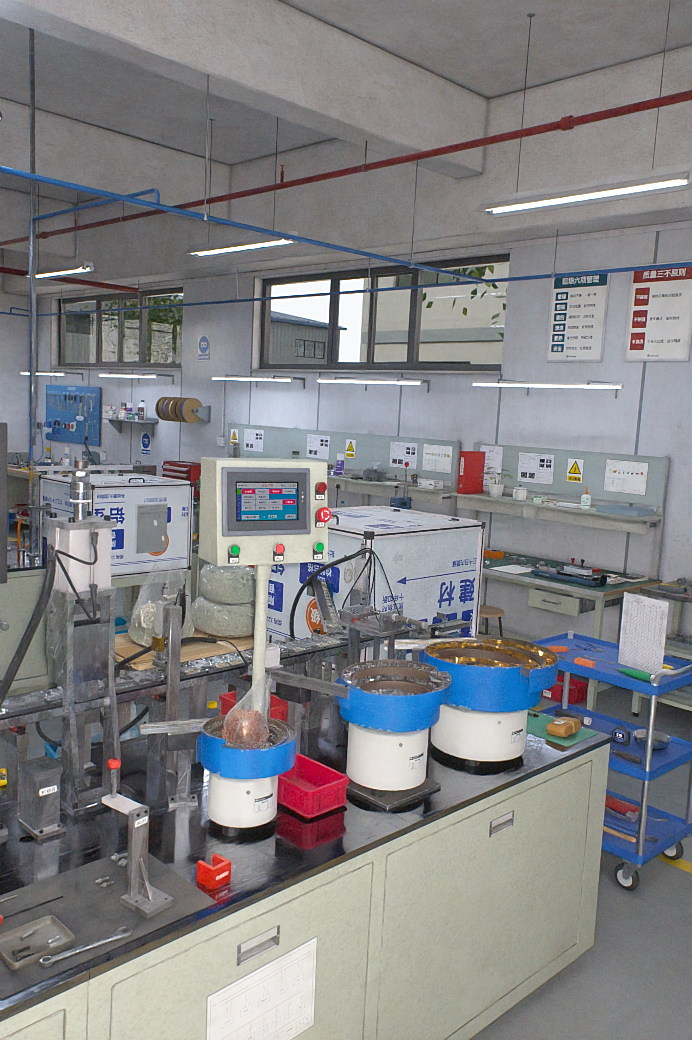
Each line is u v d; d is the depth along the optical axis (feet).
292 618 9.693
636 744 12.023
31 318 18.145
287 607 12.042
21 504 37.700
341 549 11.228
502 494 21.707
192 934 5.760
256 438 28.364
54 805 6.829
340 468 25.070
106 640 7.284
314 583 11.560
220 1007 6.010
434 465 23.177
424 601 11.788
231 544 7.211
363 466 25.030
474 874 7.979
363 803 7.553
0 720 6.810
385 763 7.561
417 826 7.279
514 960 8.649
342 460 25.061
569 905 9.297
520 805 8.384
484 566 19.594
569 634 13.174
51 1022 5.114
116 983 5.407
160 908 5.816
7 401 39.207
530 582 18.511
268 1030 6.364
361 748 7.641
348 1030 6.999
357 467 25.202
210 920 5.835
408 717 7.437
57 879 6.148
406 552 11.404
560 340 20.527
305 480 7.514
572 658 12.089
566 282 20.343
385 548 11.110
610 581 18.520
